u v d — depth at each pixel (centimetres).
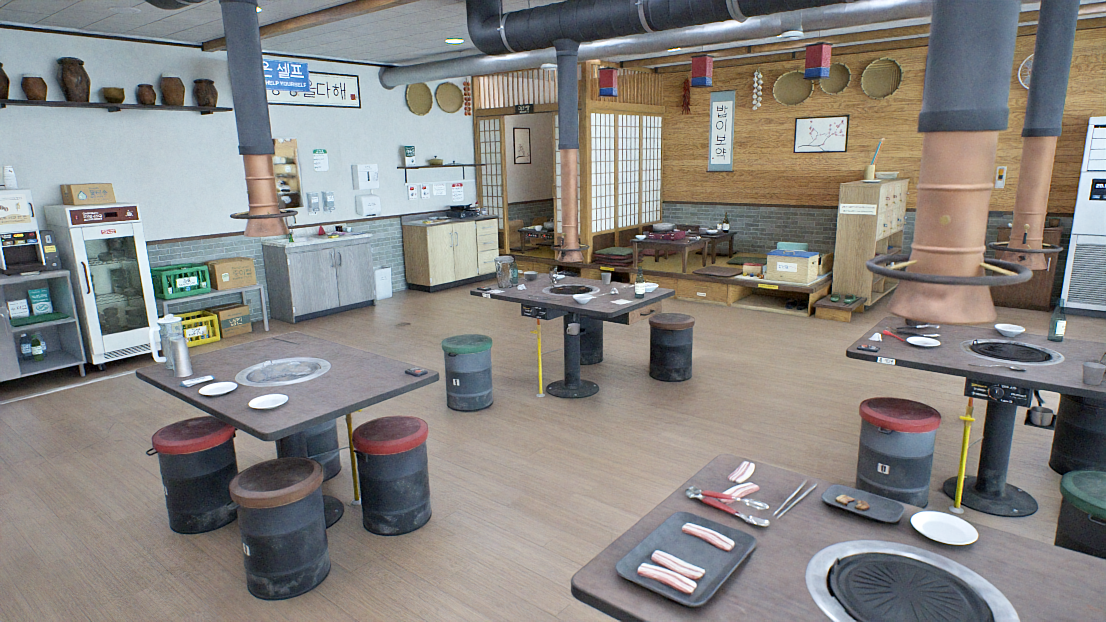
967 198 112.8
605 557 152.2
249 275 628.4
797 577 143.6
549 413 422.8
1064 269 659.5
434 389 471.0
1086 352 291.6
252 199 268.5
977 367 275.4
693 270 745.1
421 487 294.1
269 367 302.1
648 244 753.0
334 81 714.4
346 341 599.1
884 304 692.2
